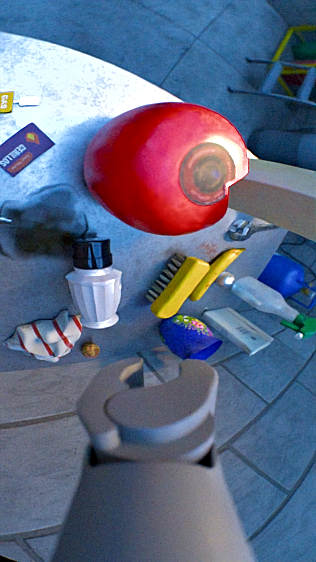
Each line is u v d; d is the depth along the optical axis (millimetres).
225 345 659
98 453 67
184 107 117
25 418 235
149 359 492
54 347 280
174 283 352
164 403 93
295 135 1052
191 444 70
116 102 166
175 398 99
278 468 241
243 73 896
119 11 316
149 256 337
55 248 241
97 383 113
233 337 490
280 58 803
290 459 265
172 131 118
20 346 257
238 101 1059
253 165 256
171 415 82
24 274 235
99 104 160
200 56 708
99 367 412
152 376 439
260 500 164
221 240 416
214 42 641
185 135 122
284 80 1056
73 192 213
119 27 413
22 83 104
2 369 293
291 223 246
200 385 114
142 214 156
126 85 156
